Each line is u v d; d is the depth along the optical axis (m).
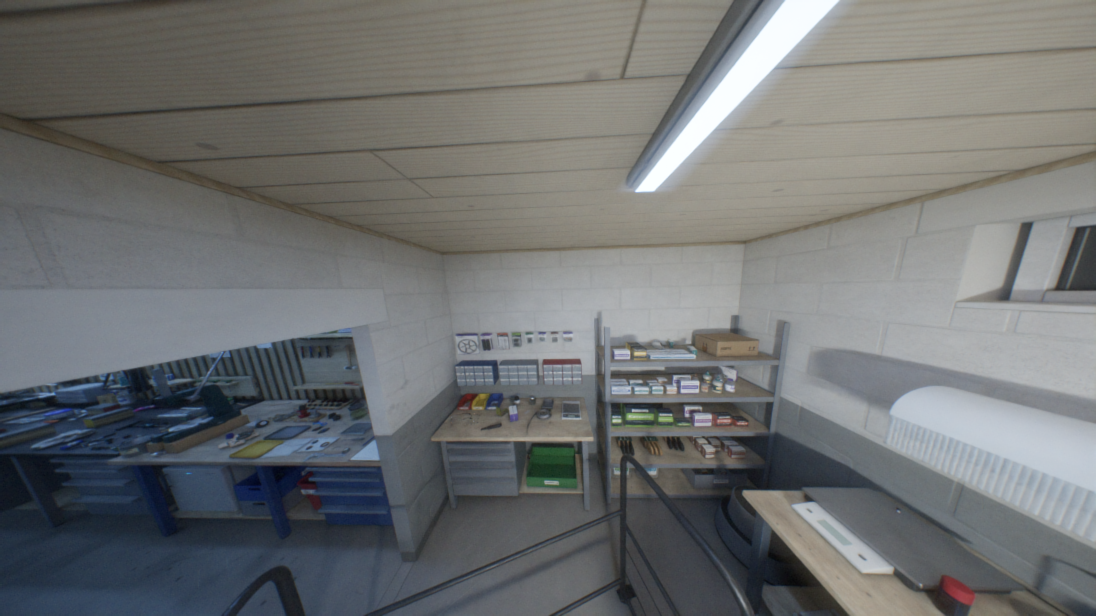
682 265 1.624
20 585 1.191
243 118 0.370
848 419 1.050
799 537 0.786
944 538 0.728
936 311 0.791
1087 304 0.588
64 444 1.401
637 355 1.401
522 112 0.374
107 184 0.432
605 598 1.076
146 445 1.300
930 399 0.670
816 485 1.197
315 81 0.310
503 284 1.697
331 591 1.130
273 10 0.232
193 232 0.532
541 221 0.981
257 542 1.366
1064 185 0.583
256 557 1.288
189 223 0.526
